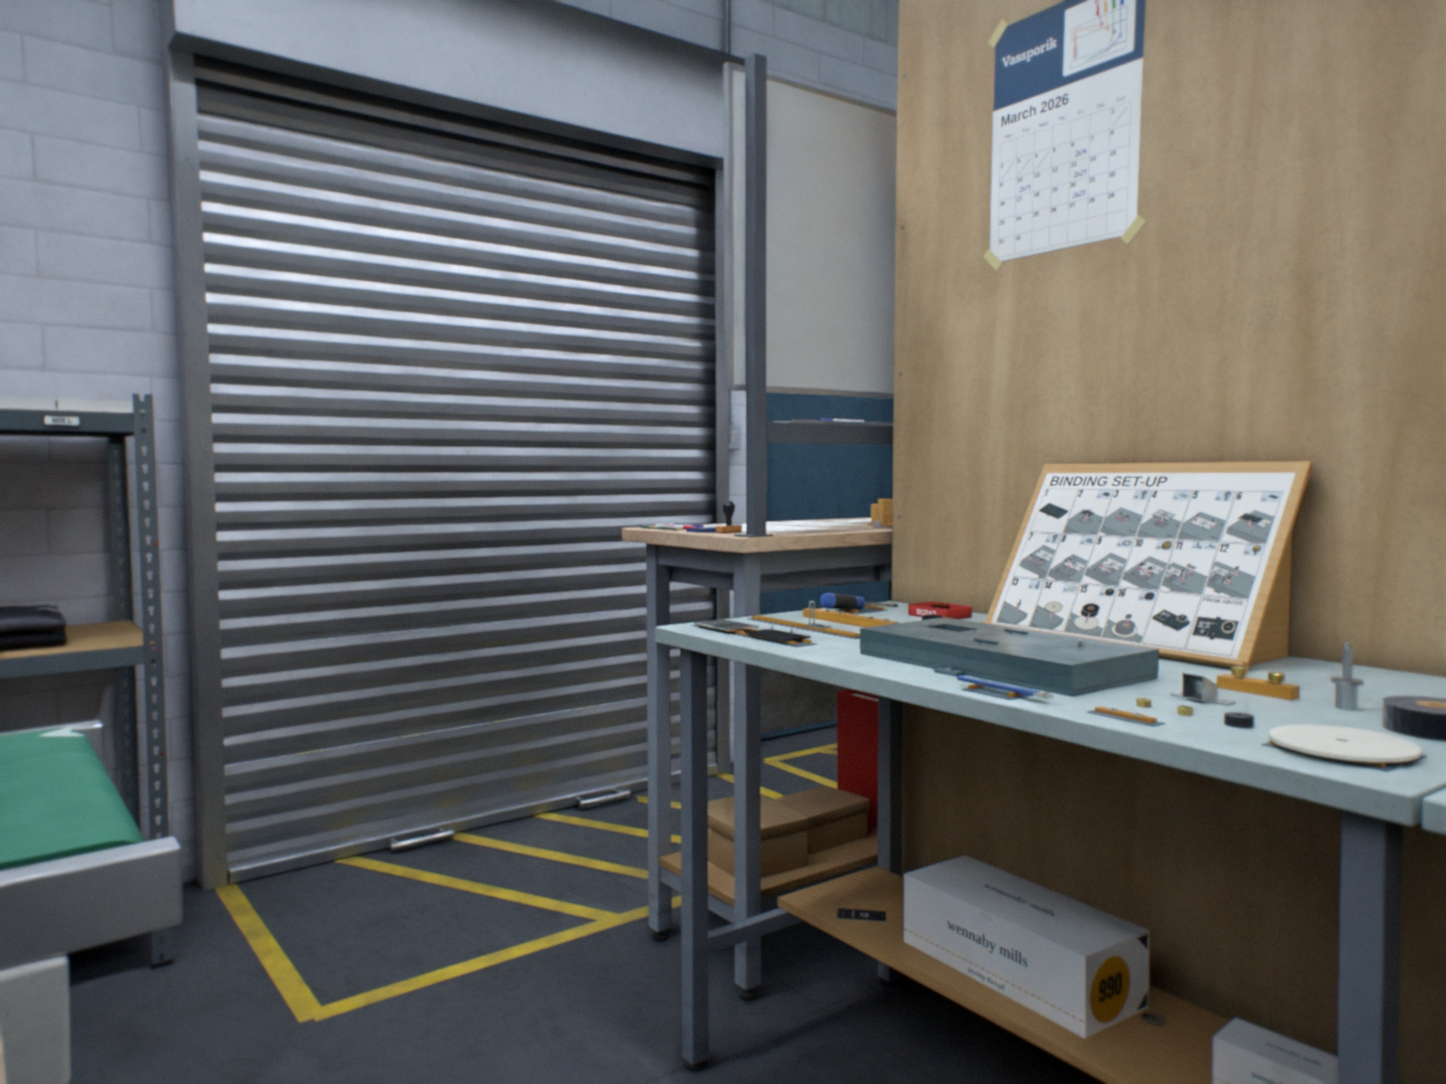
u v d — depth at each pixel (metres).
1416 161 1.410
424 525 3.030
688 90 3.319
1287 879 1.583
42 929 0.745
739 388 2.009
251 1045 1.981
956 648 1.415
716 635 1.752
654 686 2.341
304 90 2.807
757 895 2.114
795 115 2.057
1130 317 1.744
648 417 3.483
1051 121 1.852
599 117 3.135
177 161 2.581
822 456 4.239
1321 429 1.514
